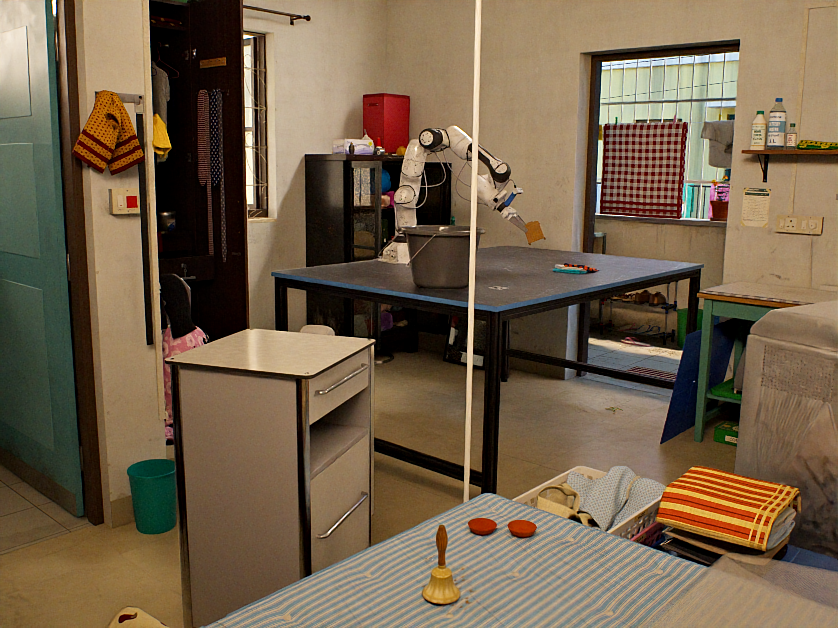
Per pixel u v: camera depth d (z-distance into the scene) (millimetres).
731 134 5775
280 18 5216
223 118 4130
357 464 2332
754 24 4172
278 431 2012
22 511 3141
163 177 4578
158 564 2754
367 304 5740
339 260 5396
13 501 3233
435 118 5733
